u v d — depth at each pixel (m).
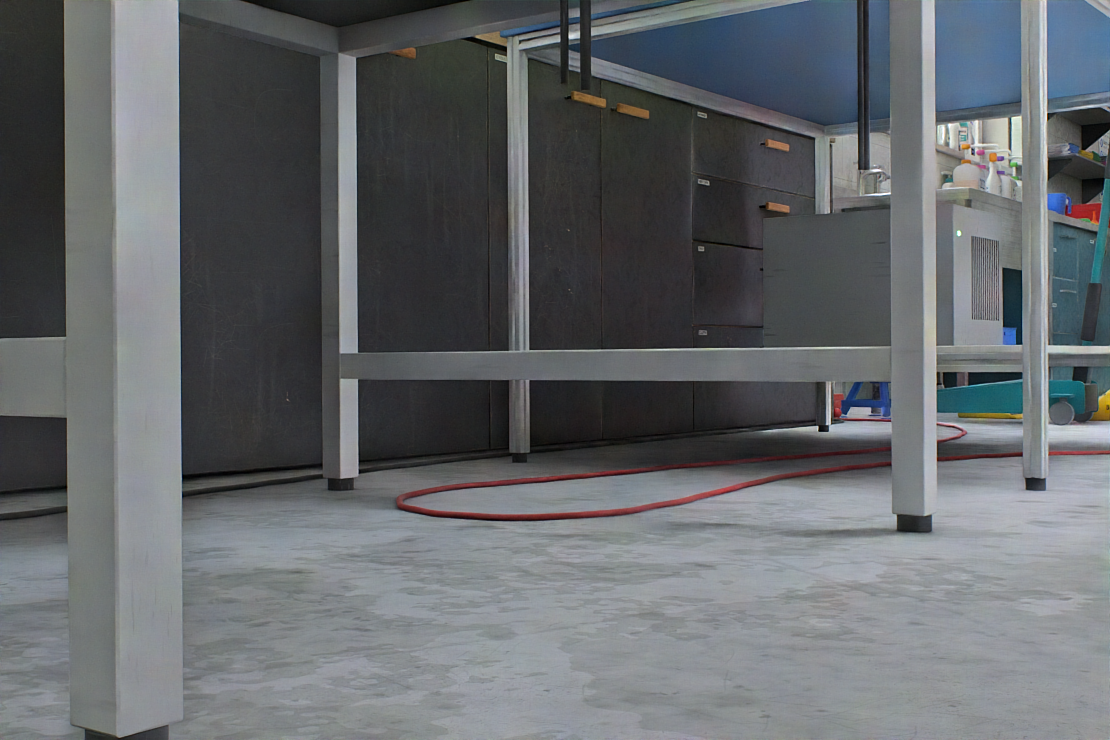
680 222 3.656
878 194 5.658
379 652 0.955
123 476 0.670
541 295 3.158
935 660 0.919
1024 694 0.825
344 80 2.150
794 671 0.890
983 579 1.254
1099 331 7.108
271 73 2.498
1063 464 2.597
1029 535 1.563
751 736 0.737
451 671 0.896
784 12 2.544
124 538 0.670
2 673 0.895
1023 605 1.121
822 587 1.216
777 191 4.111
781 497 2.010
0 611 1.119
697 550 1.457
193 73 2.355
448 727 0.759
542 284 3.162
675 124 3.636
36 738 0.739
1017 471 2.444
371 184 2.708
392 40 2.071
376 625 1.053
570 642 0.986
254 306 2.465
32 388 0.706
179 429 0.698
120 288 0.668
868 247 2.553
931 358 1.607
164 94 0.690
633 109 3.403
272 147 2.500
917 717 0.774
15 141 2.083
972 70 3.064
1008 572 1.294
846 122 3.734
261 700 0.821
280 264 2.515
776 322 2.674
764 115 3.513
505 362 1.949
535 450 2.996
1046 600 1.144
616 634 1.014
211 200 2.387
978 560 1.372
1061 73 3.100
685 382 3.676
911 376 1.597
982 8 2.520
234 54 2.428
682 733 0.744
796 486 2.182
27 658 0.940
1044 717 0.771
